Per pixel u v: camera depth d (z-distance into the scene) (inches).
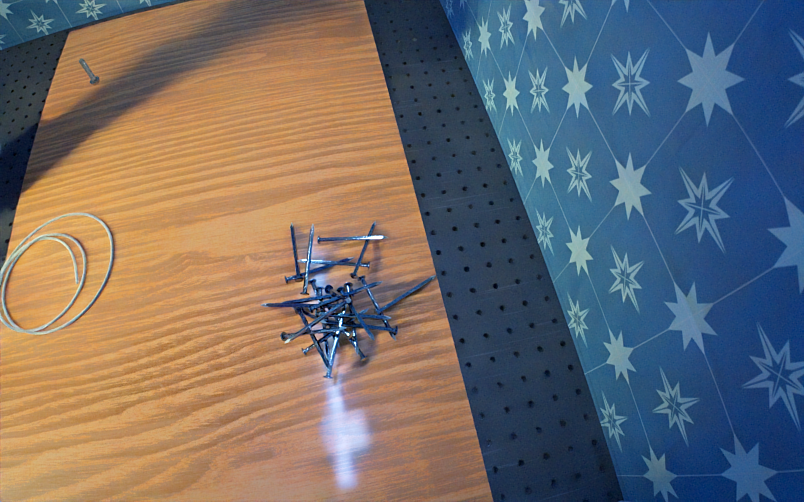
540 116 16.28
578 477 15.17
